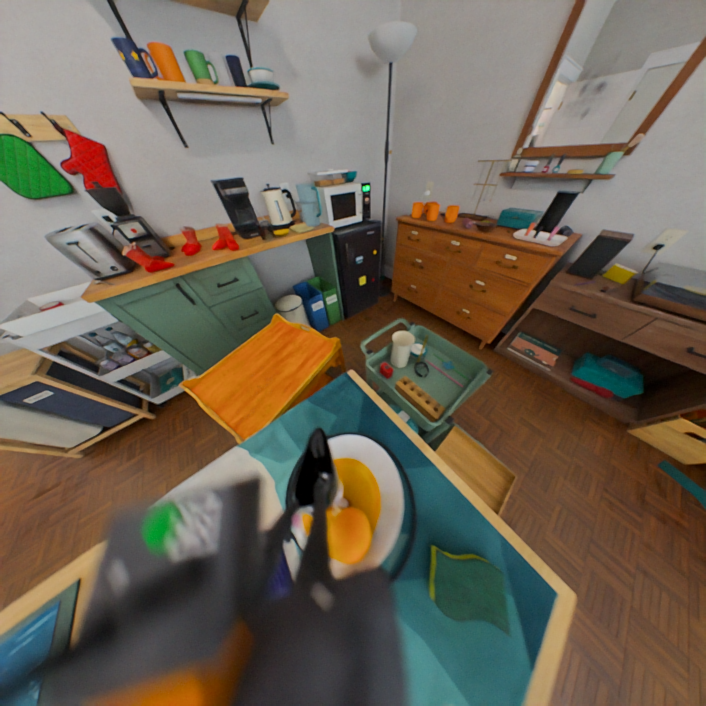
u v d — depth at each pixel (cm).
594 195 92.2
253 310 120.7
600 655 57.6
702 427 88.0
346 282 156.8
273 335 97.8
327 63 104.1
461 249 120.9
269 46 88.1
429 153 139.1
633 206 85.1
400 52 95.5
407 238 148.9
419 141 139.8
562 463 95.7
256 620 6.7
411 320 185.2
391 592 7.4
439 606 24.1
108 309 76.4
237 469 39.1
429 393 54.6
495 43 90.2
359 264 154.1
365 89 122.5
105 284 74.8
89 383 100.0
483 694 20.9
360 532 24.6
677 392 92.4
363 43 108.2
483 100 103.8
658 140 72.7
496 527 31.0
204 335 109.5
